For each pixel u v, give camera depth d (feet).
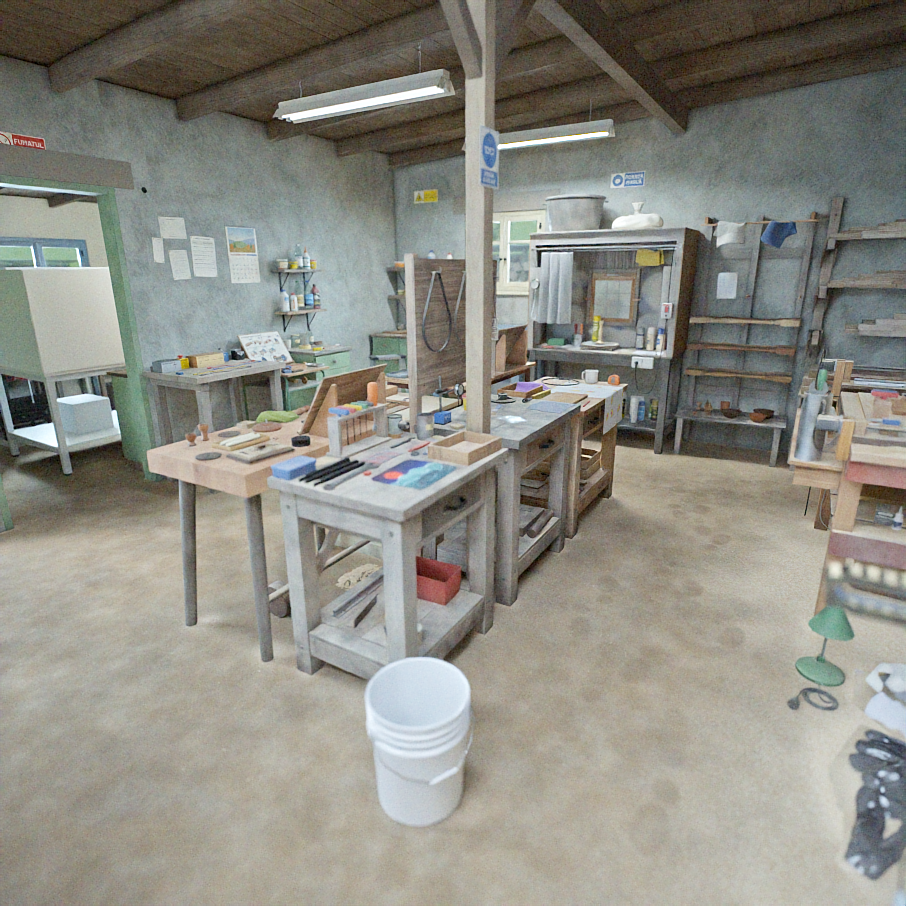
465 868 5.175
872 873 5.042
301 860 5.256
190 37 10.681
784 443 16.626
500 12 9.481
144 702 7.199
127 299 13.450
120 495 13.868
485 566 8.140
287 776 6.130
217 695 7.308
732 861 5.217
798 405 14.595
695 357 17.056
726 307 16.502
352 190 19.243
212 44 11.026
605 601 9.301
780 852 5.294
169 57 11.472
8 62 10.920
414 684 6.142
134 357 13.841
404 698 6.149
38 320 14.055
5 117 11.002
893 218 14.147
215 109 13.262
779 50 12.114
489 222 7.424
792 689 7.333
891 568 9.233
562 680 7.526
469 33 6.491
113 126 12.653
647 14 10.791
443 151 19.477
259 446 7.907
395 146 19.552
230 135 15.108
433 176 20.118
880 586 3.421
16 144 11.206
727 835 5.456
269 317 17.054
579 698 7.208
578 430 10.807
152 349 14.139
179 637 8.472
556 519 10.606
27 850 5.367
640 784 6.002
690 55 12.931
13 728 6.805
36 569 10.443
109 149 12.651
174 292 14.412
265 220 16.435
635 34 10.971
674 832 5.489
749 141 15.237
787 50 12.048
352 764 6.272
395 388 11.688
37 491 14.163
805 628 8.567
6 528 12.009
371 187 20.014
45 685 7.509
